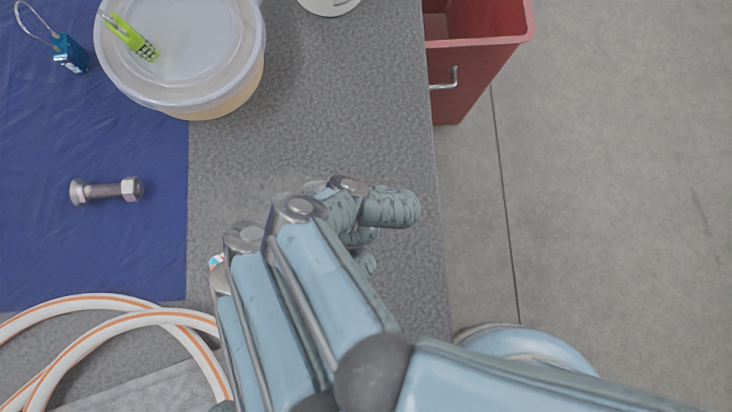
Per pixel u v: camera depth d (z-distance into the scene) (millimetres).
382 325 77
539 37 1494
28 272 399
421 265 423
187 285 406
